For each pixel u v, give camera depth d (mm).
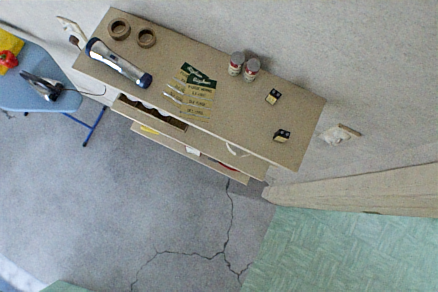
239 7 481
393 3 317
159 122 956
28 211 1971
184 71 643
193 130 949
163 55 653
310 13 414
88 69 650
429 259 1856
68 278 1884
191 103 626
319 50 486
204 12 541
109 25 650
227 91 634
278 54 560
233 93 633
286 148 609
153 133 1258
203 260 1897
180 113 622
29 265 1901
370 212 854
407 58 389
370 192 711
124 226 1945
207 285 1867
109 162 2027
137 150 2040
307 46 493
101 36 665
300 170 1335
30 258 1910
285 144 611
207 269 1886
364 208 821
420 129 538
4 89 1205
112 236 1934
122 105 968
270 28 496
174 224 1943
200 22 581
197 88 632
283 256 1893
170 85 636
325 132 775
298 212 1944
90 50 609
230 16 517
